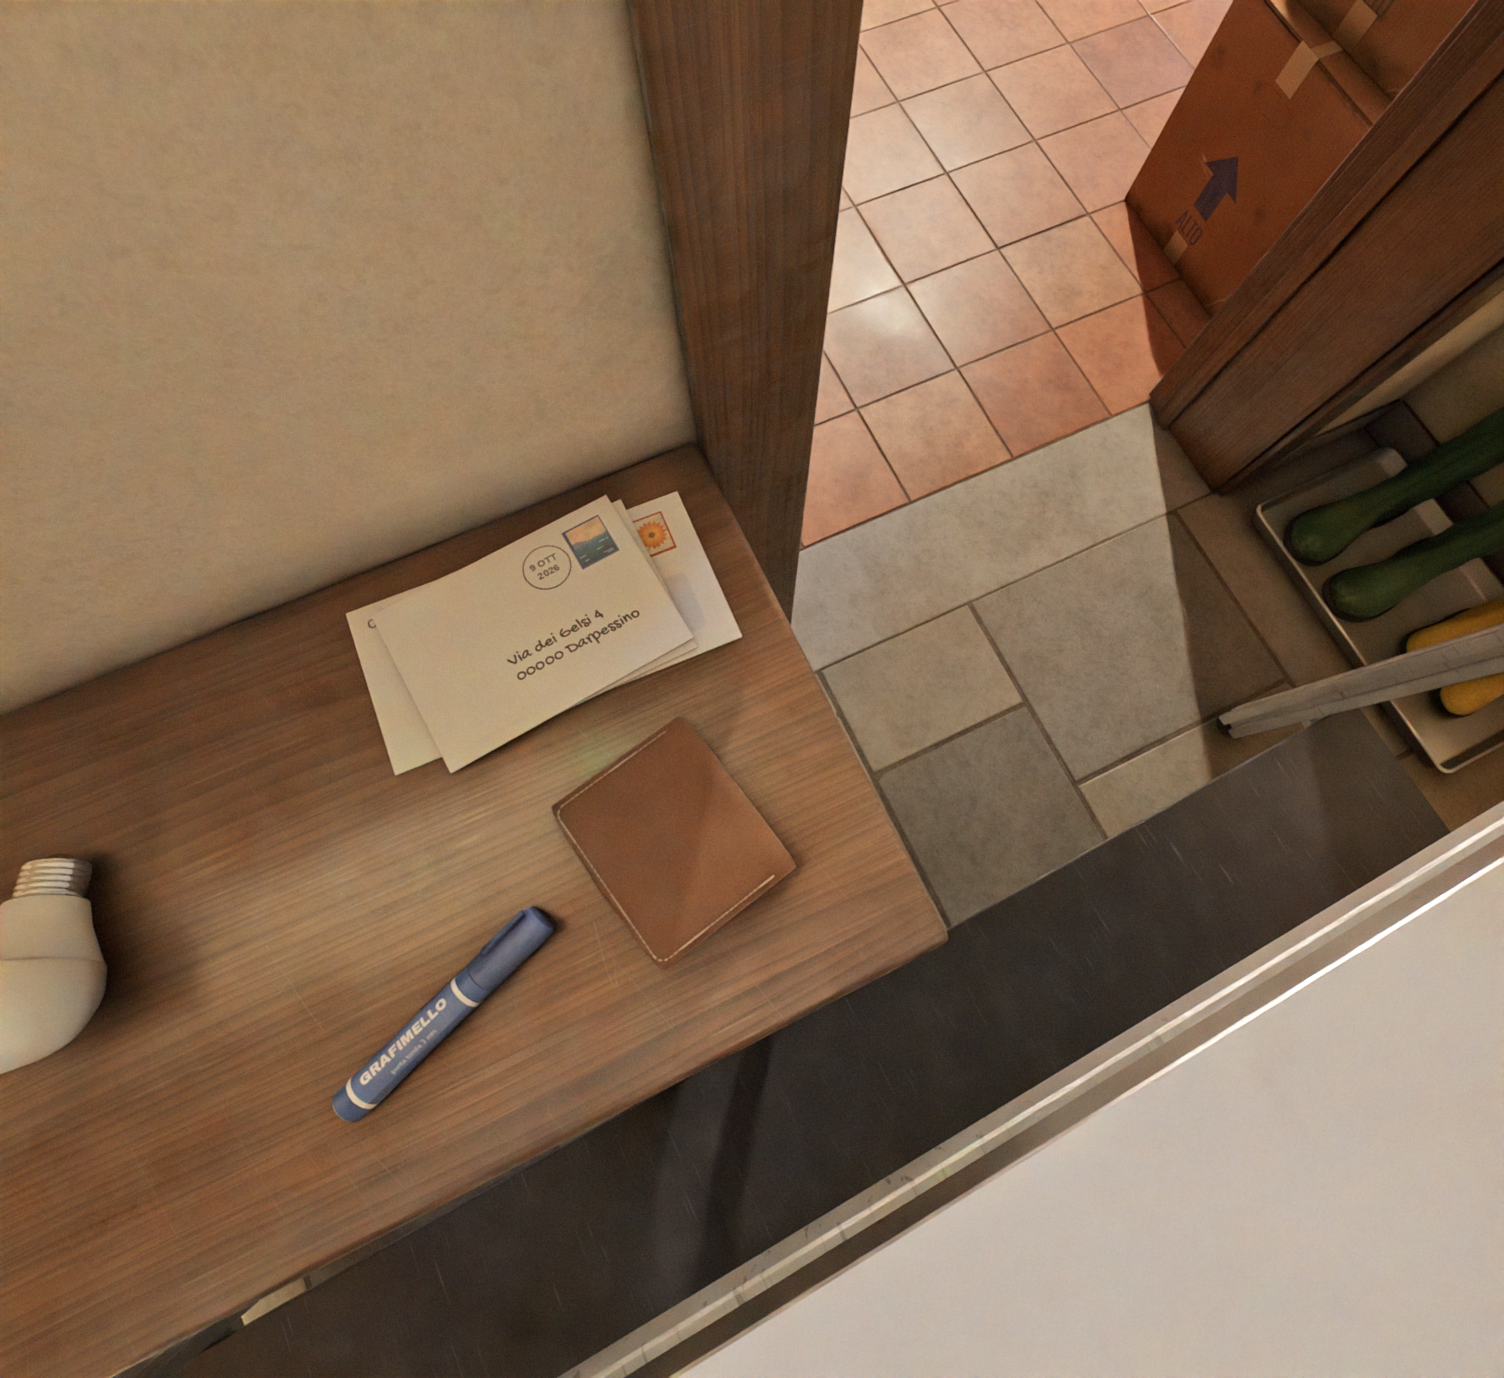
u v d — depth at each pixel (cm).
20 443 25.4
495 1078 34.0
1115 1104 25.7
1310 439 129.1
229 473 30.7
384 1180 32.8
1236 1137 21.0
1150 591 130.2
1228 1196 19.1
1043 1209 22.3
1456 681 82.0
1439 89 81.0
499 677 38.3
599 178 26.0
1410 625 129.2
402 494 36.7
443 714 37.7
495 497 40.3
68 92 17.9
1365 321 98.3
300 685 38.7
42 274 21.1
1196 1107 23.3
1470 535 114.9
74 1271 31.7
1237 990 32.6
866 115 157.8
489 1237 82.3
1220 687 125.8
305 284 24.8
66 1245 31.9
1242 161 126.9
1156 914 92.9
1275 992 28.5
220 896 35.8
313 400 29.2
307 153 21.3
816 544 131.4
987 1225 22.9
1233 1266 17.0
